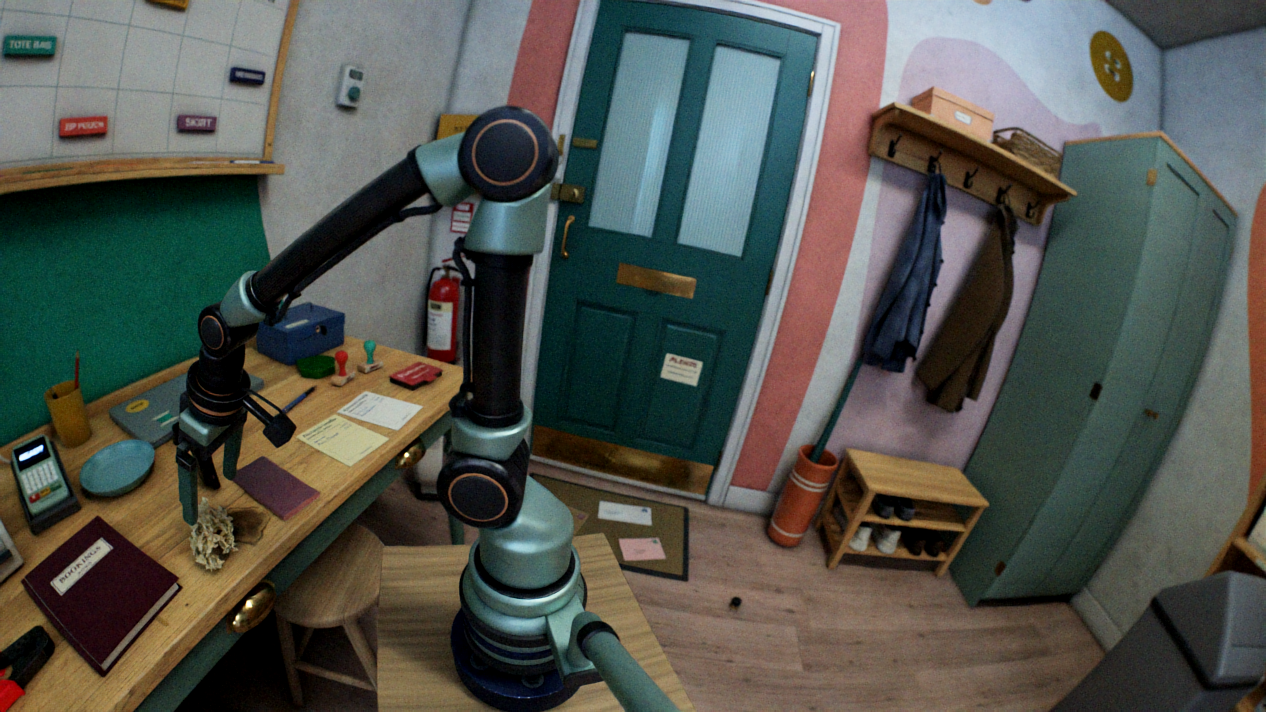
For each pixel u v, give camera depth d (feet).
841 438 5.666
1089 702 1.922
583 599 1.357
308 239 0.839
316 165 3.117
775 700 3.204
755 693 3.280
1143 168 2.462
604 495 5.957
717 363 5.591
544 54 4.589
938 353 4.795
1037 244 4.381
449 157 0.805
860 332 5.185
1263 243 1.584
